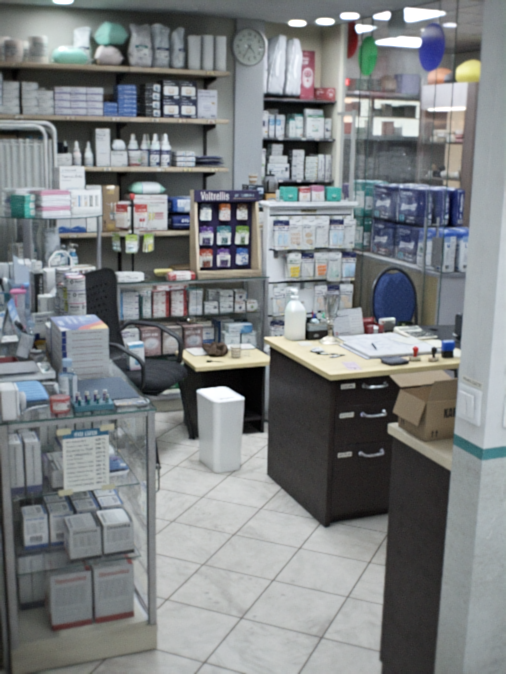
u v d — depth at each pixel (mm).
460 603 2169
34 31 5731
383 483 4090
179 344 5069
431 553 2504
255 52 6262
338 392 3891
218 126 6347
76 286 3463
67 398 2750
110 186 5832
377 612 3294
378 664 2960
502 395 2033
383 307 5805
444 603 2236
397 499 2666
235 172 6428
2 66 5425
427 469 2498
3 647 2851
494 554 2129
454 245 6024
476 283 2031
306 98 6869
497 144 1925
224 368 5064
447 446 2495
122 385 3069
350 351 4243
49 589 2887
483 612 2156
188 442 5117
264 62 6619
